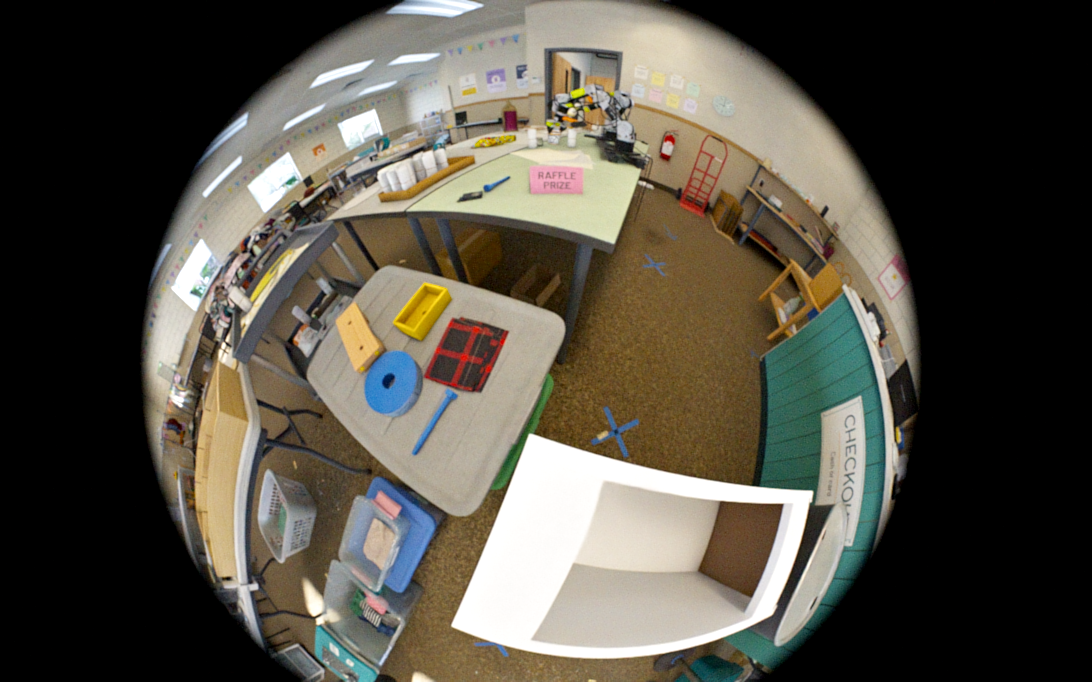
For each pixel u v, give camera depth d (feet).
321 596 1.337
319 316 2.080
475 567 2.231
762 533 0.719
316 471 2.675
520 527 0.660
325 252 5.990
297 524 1.895
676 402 3.160
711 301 4.086
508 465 1.950
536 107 5.472
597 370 3.439
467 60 3.613
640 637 0.399
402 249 5.108
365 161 9.048
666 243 4.981
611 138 2.682
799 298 2.739
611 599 0.806
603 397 3.255
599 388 3.316
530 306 1.401
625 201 1.474
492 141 2.573
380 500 1.726
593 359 3.520
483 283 4.283
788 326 2.858
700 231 5.559
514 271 4.400
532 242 4.836
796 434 1.700
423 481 0.983
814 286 1.936
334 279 2.441
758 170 3.060
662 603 0.692
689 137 4.040
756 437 2.728
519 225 1.356
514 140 2.836
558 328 1.327
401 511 1.909
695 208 6.388
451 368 1.211
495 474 1.001
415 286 1.557
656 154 5.653
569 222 1.273
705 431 2.915
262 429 0.903
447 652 1.311
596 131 3.681
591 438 3.011
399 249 5.128
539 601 0.516
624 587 0.966
